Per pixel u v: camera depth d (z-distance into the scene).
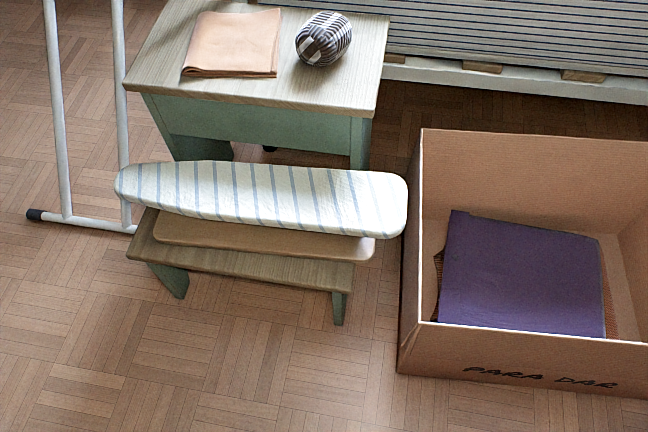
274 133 0.750
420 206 0.712
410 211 0.794
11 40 1.407
